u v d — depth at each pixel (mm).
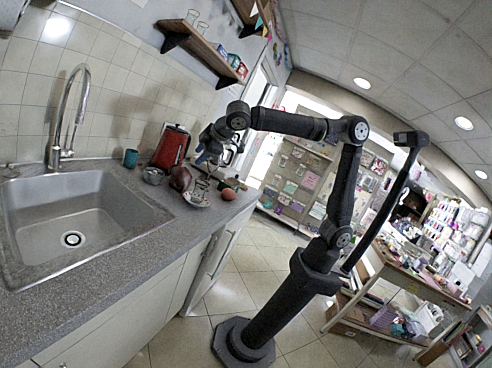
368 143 2719
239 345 874
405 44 802
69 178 464
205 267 854
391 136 2093
